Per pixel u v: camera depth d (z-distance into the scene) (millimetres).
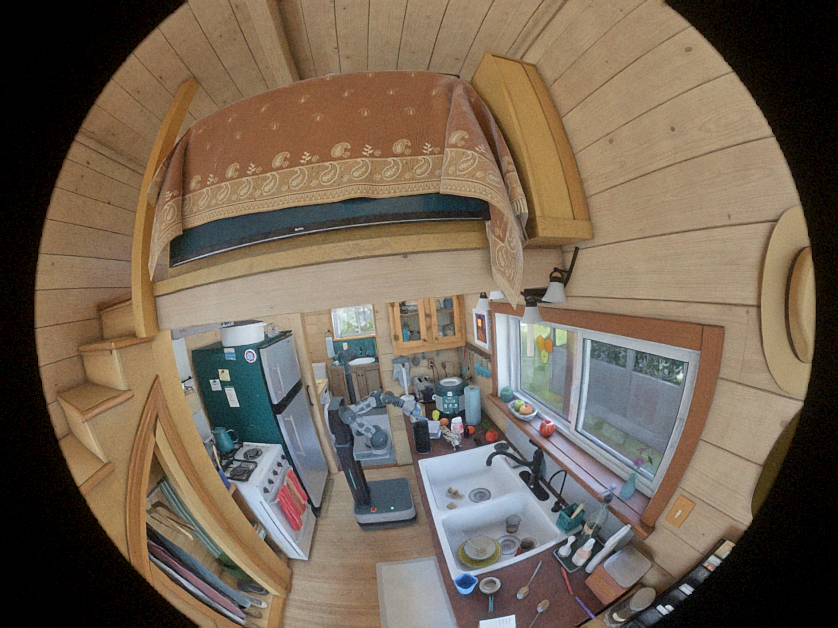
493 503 878
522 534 773
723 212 197
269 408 1432
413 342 2023
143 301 489
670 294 399
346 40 649
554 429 999
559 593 302
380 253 704
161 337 642
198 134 464
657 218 398
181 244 515
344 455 1471
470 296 1922
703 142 176
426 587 866
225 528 582
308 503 1511
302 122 553
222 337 1374
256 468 1104
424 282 746
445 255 752
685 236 325
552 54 477
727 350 224
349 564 1057
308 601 610
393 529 1476
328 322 4159
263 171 549
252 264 636
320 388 2646
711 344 266
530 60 601
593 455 751
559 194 631
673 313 393
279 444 1430
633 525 338
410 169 626
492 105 662
